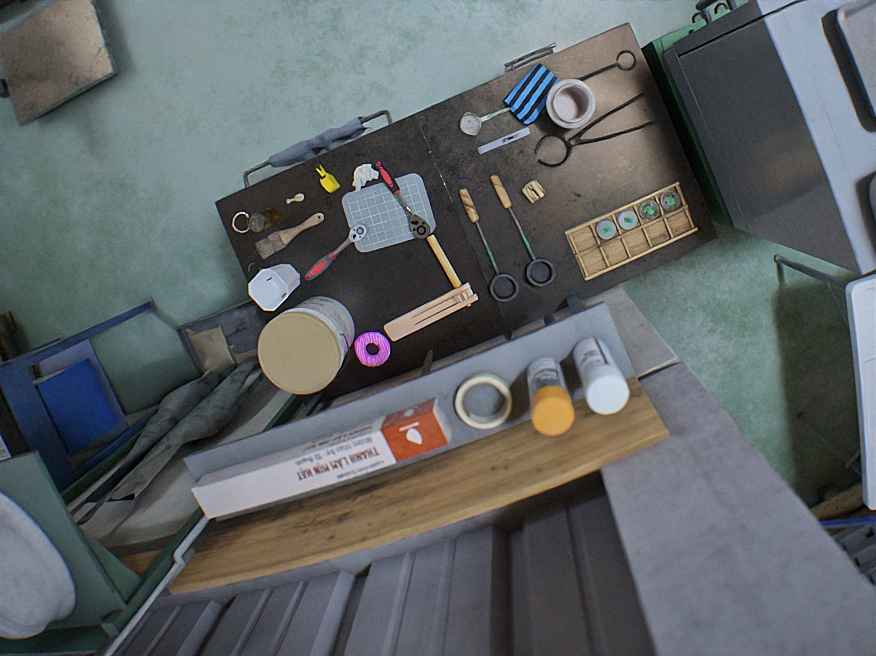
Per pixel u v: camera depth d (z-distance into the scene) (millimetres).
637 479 771
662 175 1709
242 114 2547
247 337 2507
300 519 977
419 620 841
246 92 2549
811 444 2483
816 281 2507
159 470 1537
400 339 1701
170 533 1100
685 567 566
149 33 2561
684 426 853
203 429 1641
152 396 2512
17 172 2548
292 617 941
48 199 2543
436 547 1045
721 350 2501
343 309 1684
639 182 1709
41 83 2448
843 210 1048
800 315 2503
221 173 2540
